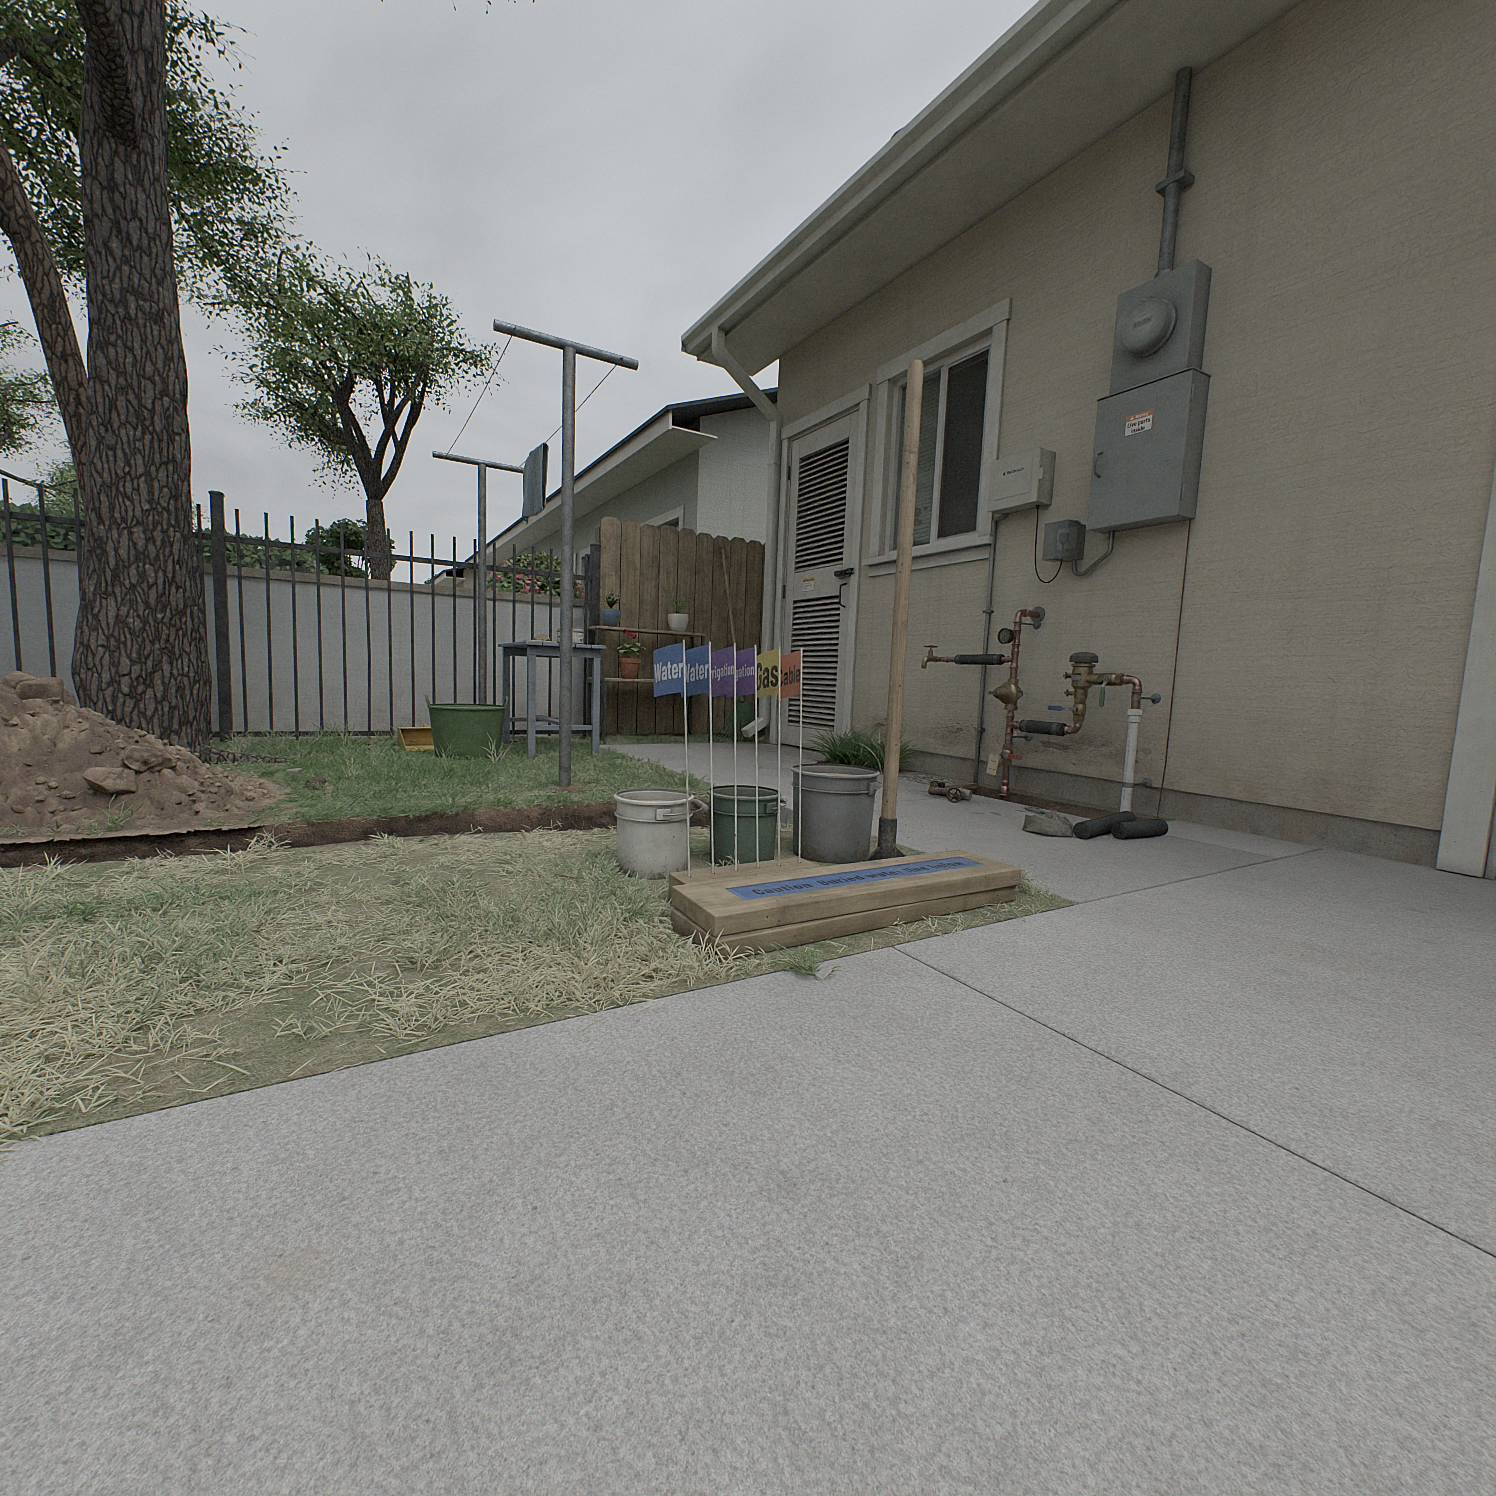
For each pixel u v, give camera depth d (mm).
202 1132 668
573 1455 406
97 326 2567
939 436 3518
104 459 2642
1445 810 1892
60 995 938
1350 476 2071
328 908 1327
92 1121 683
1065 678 2721
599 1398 438
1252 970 1164
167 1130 669
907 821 2305
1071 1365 472
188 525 2854
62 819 1869
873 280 3722
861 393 3919
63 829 1734
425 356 8617
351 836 2108
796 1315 501
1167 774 2545
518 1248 549
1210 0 2151
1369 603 2039
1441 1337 503
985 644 3215
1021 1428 430
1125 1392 455
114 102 2388
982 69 2513
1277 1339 497
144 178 2572
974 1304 515
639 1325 488
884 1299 516
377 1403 430
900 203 3116
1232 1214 615
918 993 1029
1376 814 2035
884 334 3787
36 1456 395
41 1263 519
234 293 4864
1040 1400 448
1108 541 2720
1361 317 2041
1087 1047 901
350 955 1119
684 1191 616
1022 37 2377
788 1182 632
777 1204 606
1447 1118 770
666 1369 458
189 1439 406
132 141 2511
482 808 2323
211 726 3735
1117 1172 663
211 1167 623
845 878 1394
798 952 1191
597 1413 429
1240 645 2332
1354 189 2049
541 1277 524
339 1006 909
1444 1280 553
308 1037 871
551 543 11799
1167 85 2458
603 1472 398
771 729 4813
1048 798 2974
